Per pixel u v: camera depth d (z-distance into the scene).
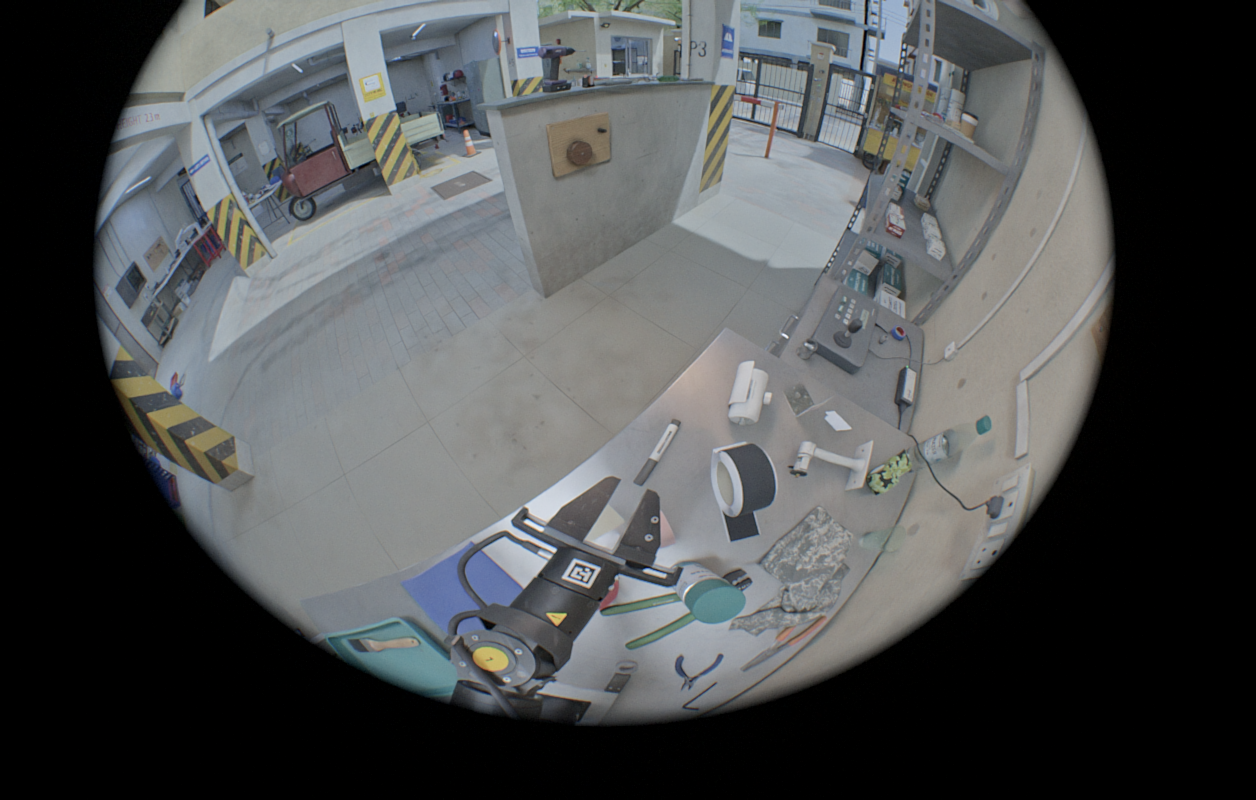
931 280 0.699
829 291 0.777
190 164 0.869
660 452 0.404
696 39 1.660
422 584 0.180
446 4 2.310
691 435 0.436
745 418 0.409
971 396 0.236
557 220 1.532
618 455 0.416
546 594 0.097
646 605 0.185
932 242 0.583
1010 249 0.249
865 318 0.626
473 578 0.216
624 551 0.147
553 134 1.205
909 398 0.422
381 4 1.751
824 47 3.516
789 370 0.514
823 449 0.366
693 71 1.860
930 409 0.358
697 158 2.207
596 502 0.200
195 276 1.959
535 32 3.369
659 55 5.858
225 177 1.430
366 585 0.134
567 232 1.632
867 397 0.487
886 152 3.422
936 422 0.306
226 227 1.615
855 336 0.587
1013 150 0.219
